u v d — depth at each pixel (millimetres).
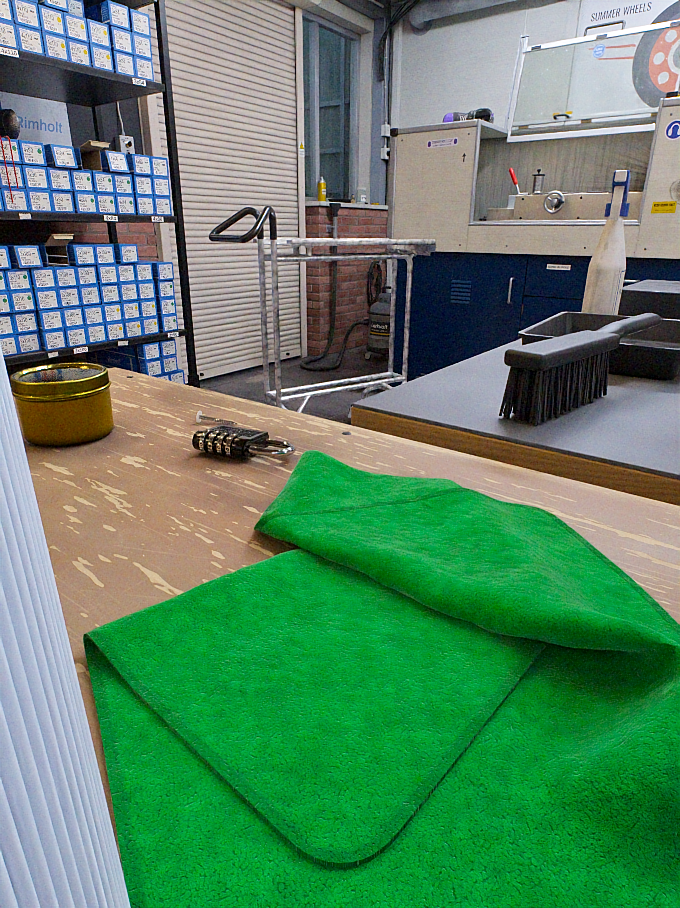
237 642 248
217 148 3502
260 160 3796
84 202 2154
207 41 3278
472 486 413
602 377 586
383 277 5085
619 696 218
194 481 418
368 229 4744
